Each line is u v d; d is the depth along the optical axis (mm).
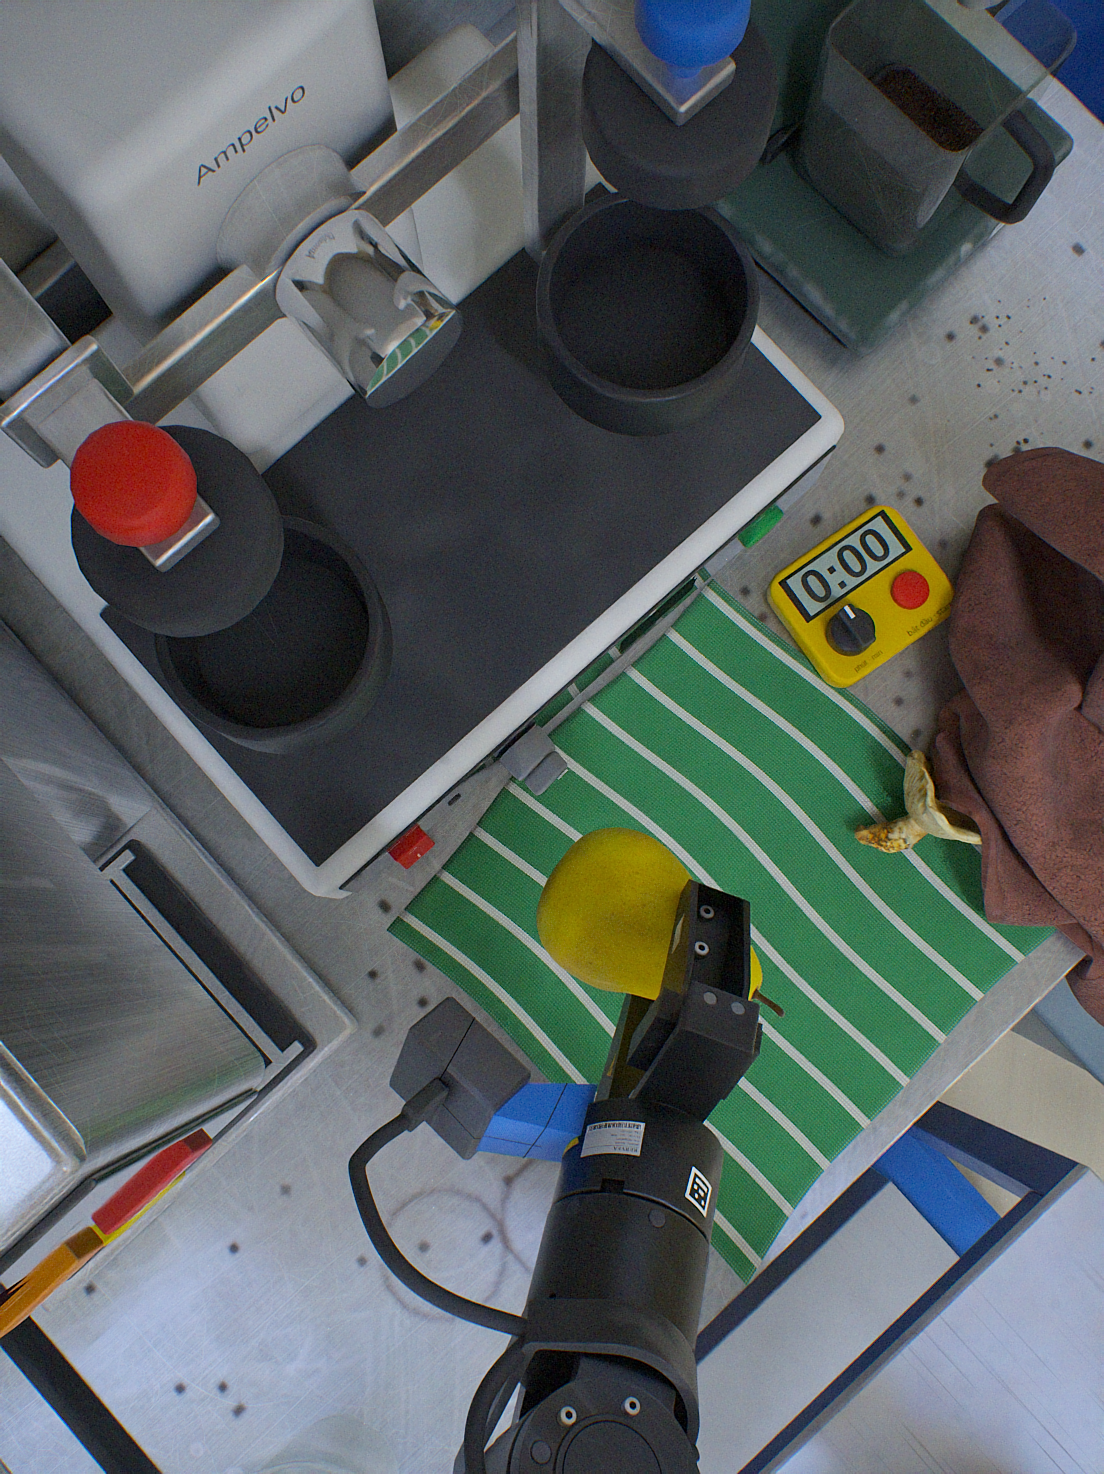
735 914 565
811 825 775
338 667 621
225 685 621
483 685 688
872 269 780
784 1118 758
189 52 456
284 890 776
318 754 685
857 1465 815
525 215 614
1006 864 746
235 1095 475
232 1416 745
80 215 470
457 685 688
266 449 705
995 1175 965
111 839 737
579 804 778
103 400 430
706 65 416
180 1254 755
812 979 766
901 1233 1273
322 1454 742
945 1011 762
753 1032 481
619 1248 471
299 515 698
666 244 636
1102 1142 1592
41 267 712
